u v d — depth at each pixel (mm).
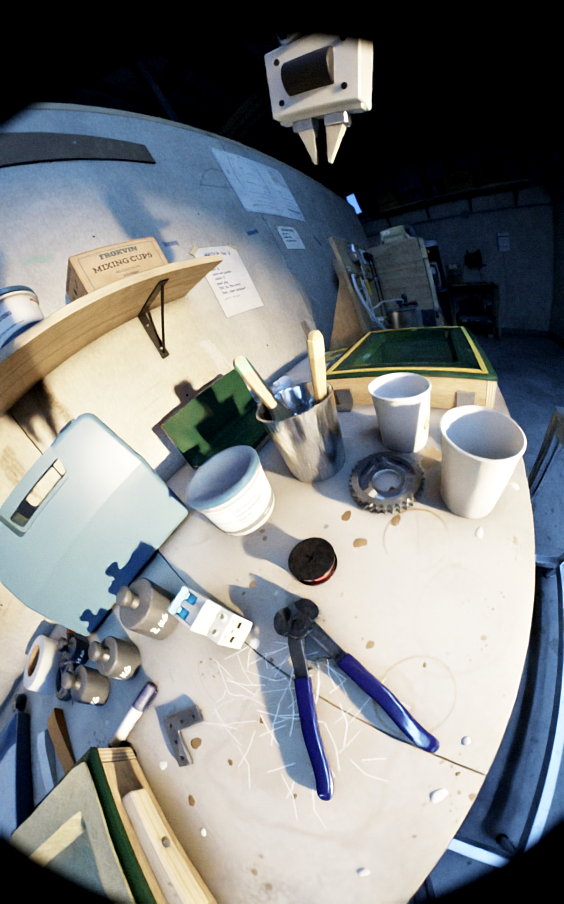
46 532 217
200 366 594
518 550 128
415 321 626
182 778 86
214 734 127
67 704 164
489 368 233
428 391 225
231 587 265
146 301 354
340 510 282
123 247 214
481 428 176
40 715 140
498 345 1814
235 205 457
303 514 305
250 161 379
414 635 141
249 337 698
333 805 52
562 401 800
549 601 370
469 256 1407
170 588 302
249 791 74
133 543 330
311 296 905
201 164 281
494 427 159
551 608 348
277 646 189
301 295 849
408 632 146
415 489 232
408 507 237
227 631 184
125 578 322
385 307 898
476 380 241
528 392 1082
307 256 824
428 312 816
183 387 571
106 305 248
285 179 547
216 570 295
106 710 157
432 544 192
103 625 288
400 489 252
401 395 306
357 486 277
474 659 96
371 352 521
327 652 158
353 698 123
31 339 156
